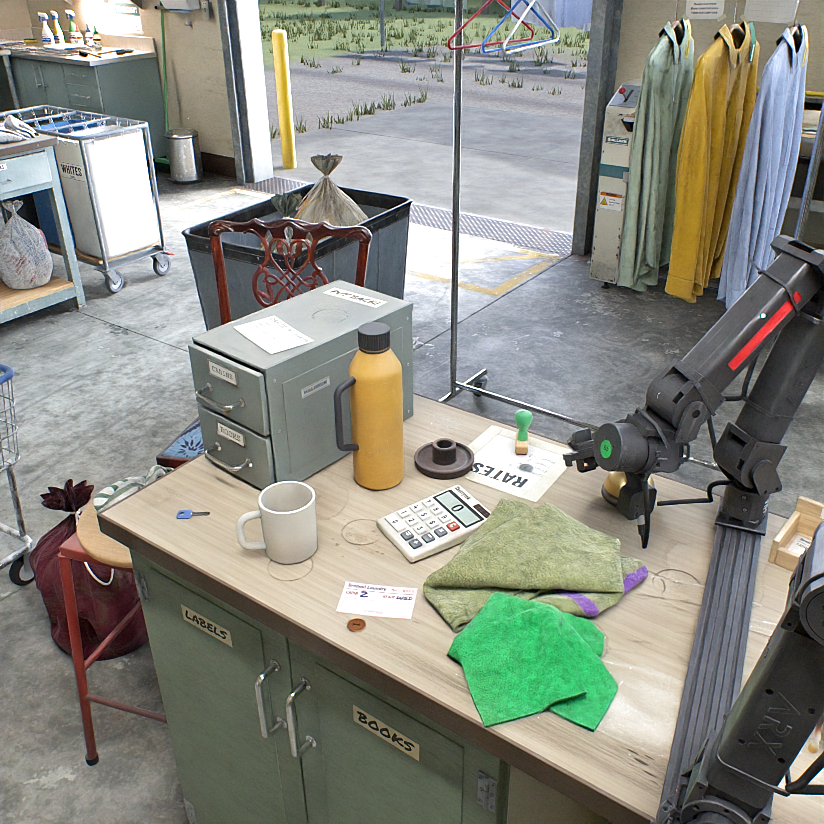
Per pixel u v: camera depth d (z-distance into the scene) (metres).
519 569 1.128
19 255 4.194
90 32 6.792
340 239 3.257
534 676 1.009
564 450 1.468
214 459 1.359
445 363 3.838
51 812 1.904
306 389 1.326
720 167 2.398
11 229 4.174
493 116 8.791
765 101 2.109
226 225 2.536
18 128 3.942
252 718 1.349
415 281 4.728
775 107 2.185
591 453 1.202
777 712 0.635
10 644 2.353
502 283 4.688
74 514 2.153
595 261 4.543
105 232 4.415
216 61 6.311
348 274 3.393
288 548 1.197
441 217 5.756
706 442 3.233
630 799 0.884
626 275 2.572
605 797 0.888
